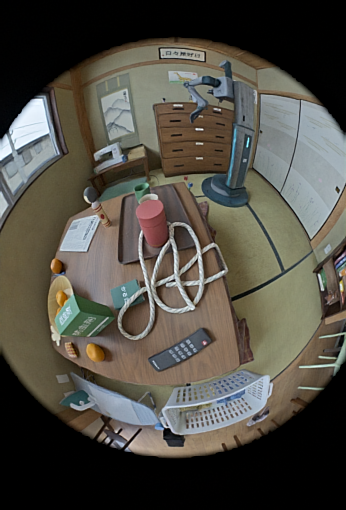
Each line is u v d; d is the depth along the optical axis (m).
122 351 0.223
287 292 0.565
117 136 0.962
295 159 0.550
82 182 0.970
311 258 0.639
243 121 0.382
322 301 0.310
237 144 0.574
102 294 0.315
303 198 0.708
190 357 0.215
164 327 0.265
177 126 0.801
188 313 0.281
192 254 0.367
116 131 0.890
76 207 0.908
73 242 0.430
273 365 0.279
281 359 0.278
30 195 0.241
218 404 0.194
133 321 0.274
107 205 0.543
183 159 1.161
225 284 0.341
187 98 0.612
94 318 0.198
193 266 0.347
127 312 0.288
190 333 0.253
